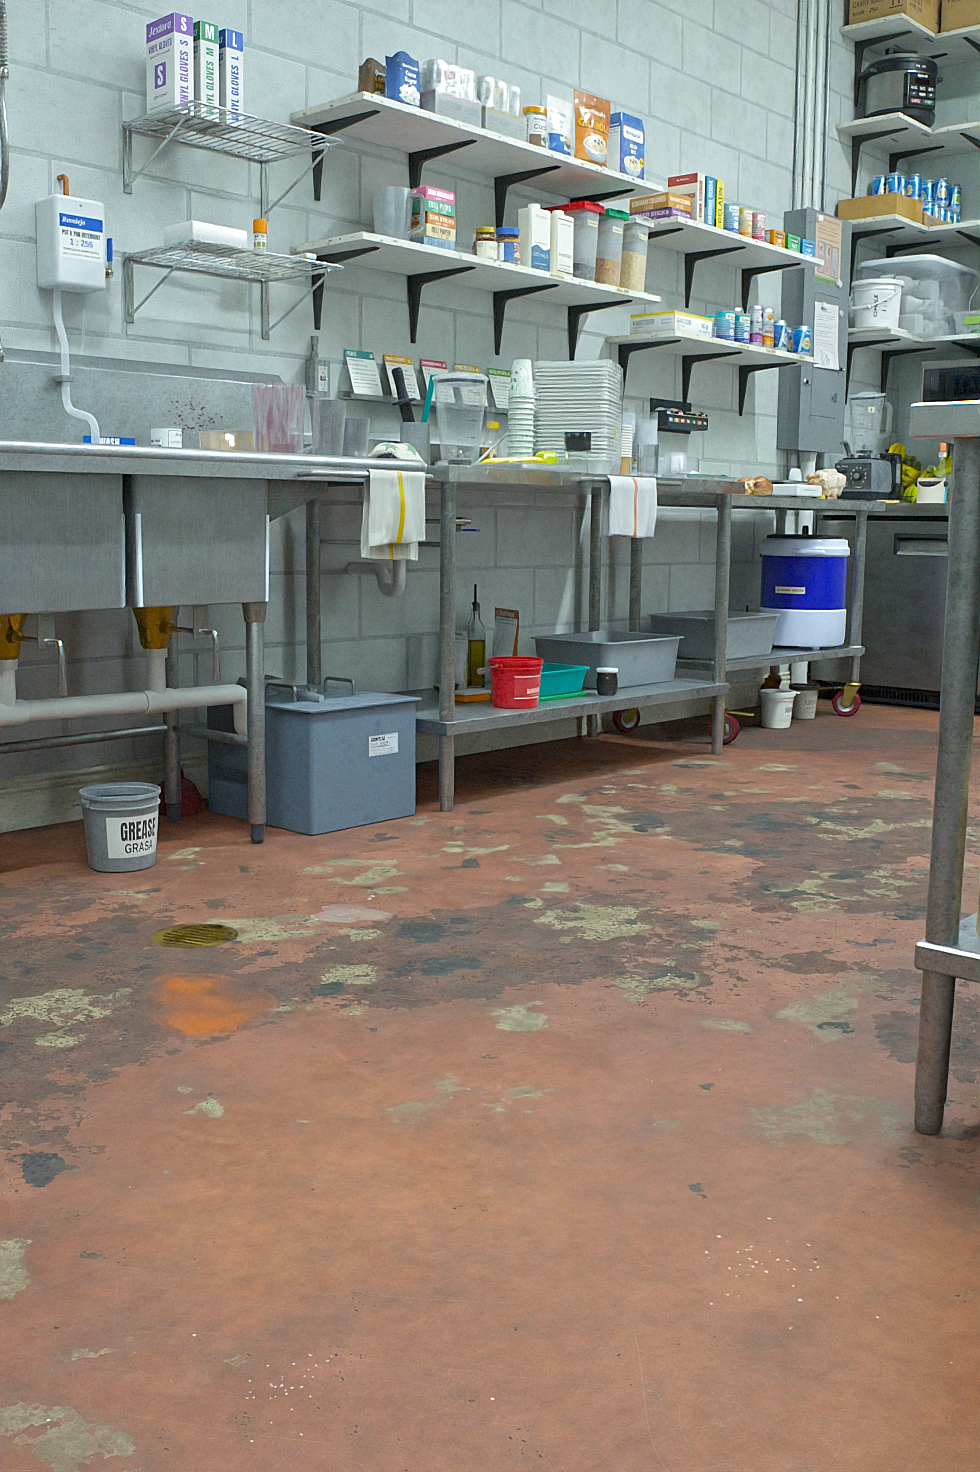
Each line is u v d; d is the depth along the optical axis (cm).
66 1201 153.6
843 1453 112.0
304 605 401.9
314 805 335.7
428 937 255.2
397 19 402.6
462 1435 114.3
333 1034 206.1
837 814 367.8
